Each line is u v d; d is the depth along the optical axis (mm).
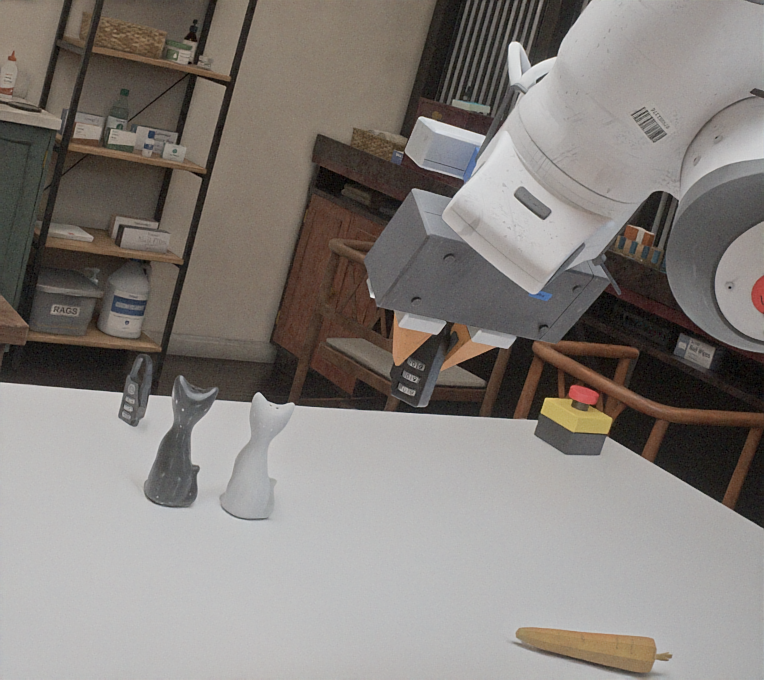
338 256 3705
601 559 1140
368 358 3614
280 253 4806
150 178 4404
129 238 4127
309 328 3740
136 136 4026
